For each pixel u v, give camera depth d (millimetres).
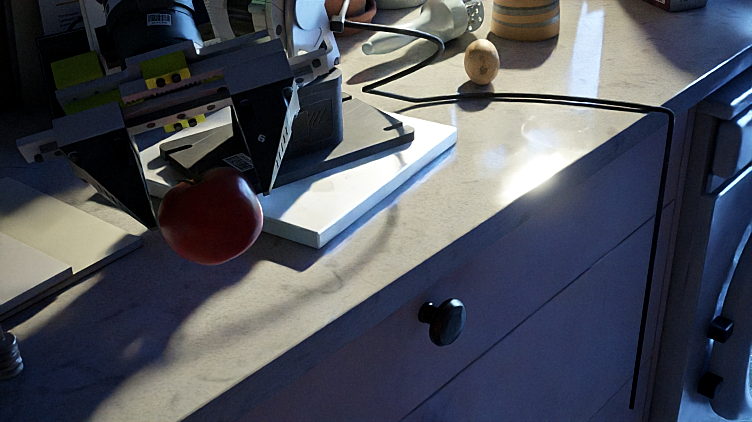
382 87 1060
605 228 1044
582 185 966
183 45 596
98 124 584
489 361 931
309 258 748
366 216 805
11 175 888
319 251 757
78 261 737
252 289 711
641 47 1154
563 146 916
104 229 779
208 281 722
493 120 974
